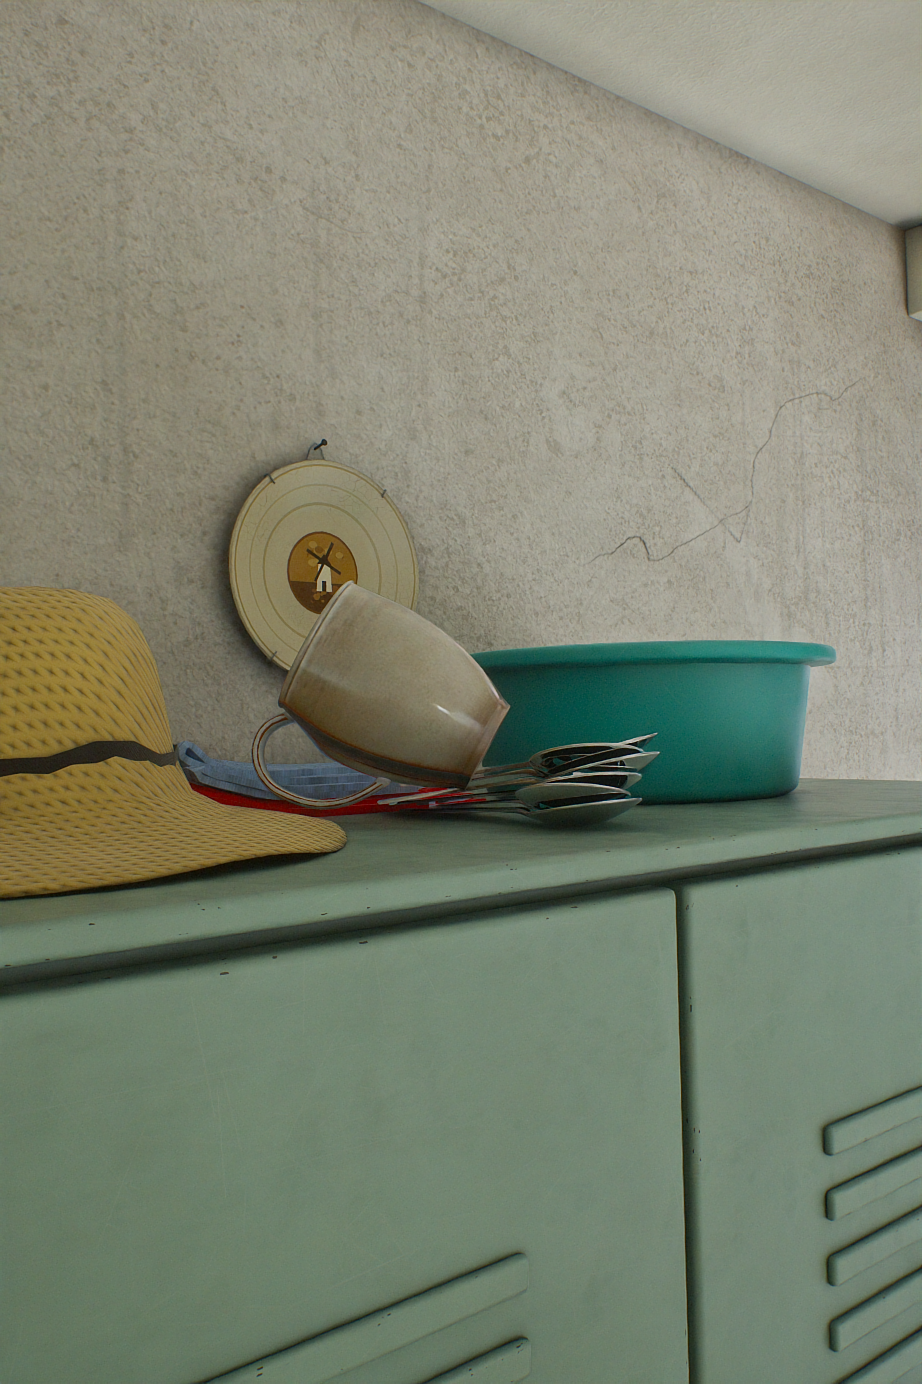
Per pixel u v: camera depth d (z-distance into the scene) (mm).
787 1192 529
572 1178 444
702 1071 494
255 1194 358
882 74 1119
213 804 519
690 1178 491
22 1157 314
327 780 682
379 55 961
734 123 1205
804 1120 539
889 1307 570
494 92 1041
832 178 1333
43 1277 317
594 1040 454
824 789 808
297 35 910
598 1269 451
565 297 1089
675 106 1169
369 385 943
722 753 700
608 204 1131
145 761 482
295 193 905
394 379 960
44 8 783
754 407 1269
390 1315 384
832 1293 548
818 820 569
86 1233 325
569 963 447
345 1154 380
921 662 1473
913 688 1459
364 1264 383
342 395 926
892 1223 580
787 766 736
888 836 594
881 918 585
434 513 982
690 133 1215
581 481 1095
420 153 985
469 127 1021
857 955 571
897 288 1466
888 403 1443
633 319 1149
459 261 1008
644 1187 469
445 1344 403
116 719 471
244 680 862
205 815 489
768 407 1285
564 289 1089
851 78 1125
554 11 1008
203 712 840
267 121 891
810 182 1342
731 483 1239
